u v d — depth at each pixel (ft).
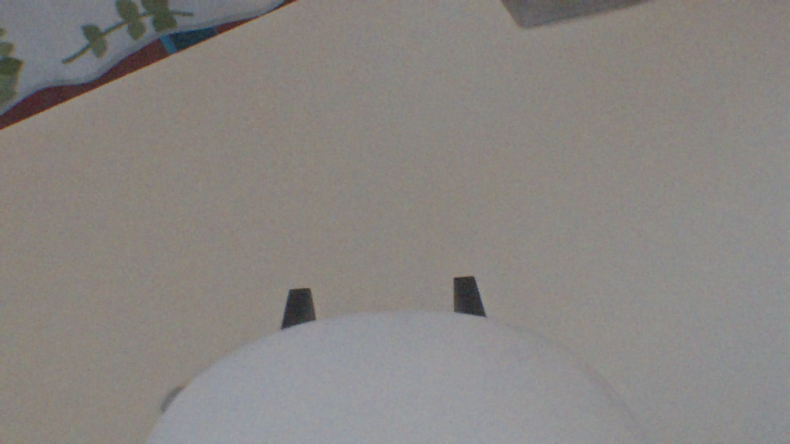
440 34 1.160
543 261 0.845
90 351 0.829
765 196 0.874
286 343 0.230
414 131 1.016
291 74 1.132
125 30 1.175
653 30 1.109
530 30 1.142
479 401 0.190
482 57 1.109
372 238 0.895
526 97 1.038
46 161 1.057
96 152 1.058
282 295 0.852
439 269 0.853
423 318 0.235
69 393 0.795
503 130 0.998
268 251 0.899
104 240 0.941
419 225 0.901
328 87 1.101
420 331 0.224
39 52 1.101
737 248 0.828
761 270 0.806
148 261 0.909
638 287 0.808
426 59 1.121
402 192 0.941
